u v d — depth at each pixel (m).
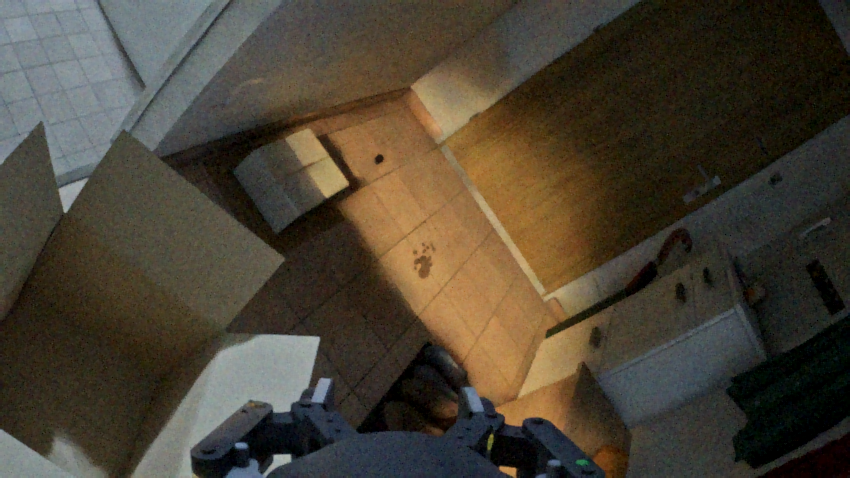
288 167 1.739
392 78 2.498
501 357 2.428
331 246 1.947
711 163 2.481
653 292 2.294
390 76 2.436
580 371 1.847
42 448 0.910
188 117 1.332
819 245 2.092
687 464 1.573
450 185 2.866
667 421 1.861
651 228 2.691
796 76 2.190
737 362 1.752
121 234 0.947
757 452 1.310
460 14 2.165
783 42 2.166
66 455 0.944
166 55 1.547
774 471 1.153
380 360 1.849
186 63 1.236
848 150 2.198
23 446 0.651
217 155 1.730
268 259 1.042
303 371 0.991
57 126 1.291
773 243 2.442
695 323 1.812
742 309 1.684
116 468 1.018
